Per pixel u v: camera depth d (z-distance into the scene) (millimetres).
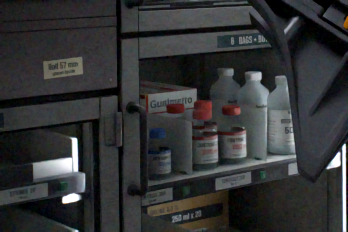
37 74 1568
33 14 1560
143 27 1705
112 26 1663
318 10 566
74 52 1613
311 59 572
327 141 553
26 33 1553
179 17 1758
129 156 1692
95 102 1644
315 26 569
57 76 1592
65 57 1602
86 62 1629
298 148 554
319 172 561
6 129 1535
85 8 1625
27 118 1559
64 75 1601
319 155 551
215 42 1816
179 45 1759
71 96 1647
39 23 1569
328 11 566
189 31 1813
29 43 1557
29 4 1555
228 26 1876
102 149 1654
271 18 569
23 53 1550
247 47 1869
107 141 1658
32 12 1559
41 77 1573
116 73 1669
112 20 1662
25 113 1557
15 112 1545
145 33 1746
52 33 1584
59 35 1593
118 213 1680
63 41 1598
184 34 1771
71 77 1610
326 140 553
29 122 1562
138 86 1702
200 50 1792
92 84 1638
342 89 563
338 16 564
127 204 1692
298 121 558
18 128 1549
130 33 1724
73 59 1611
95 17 1642
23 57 1550
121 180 1690
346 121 551
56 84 1592
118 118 1663
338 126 556
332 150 550
